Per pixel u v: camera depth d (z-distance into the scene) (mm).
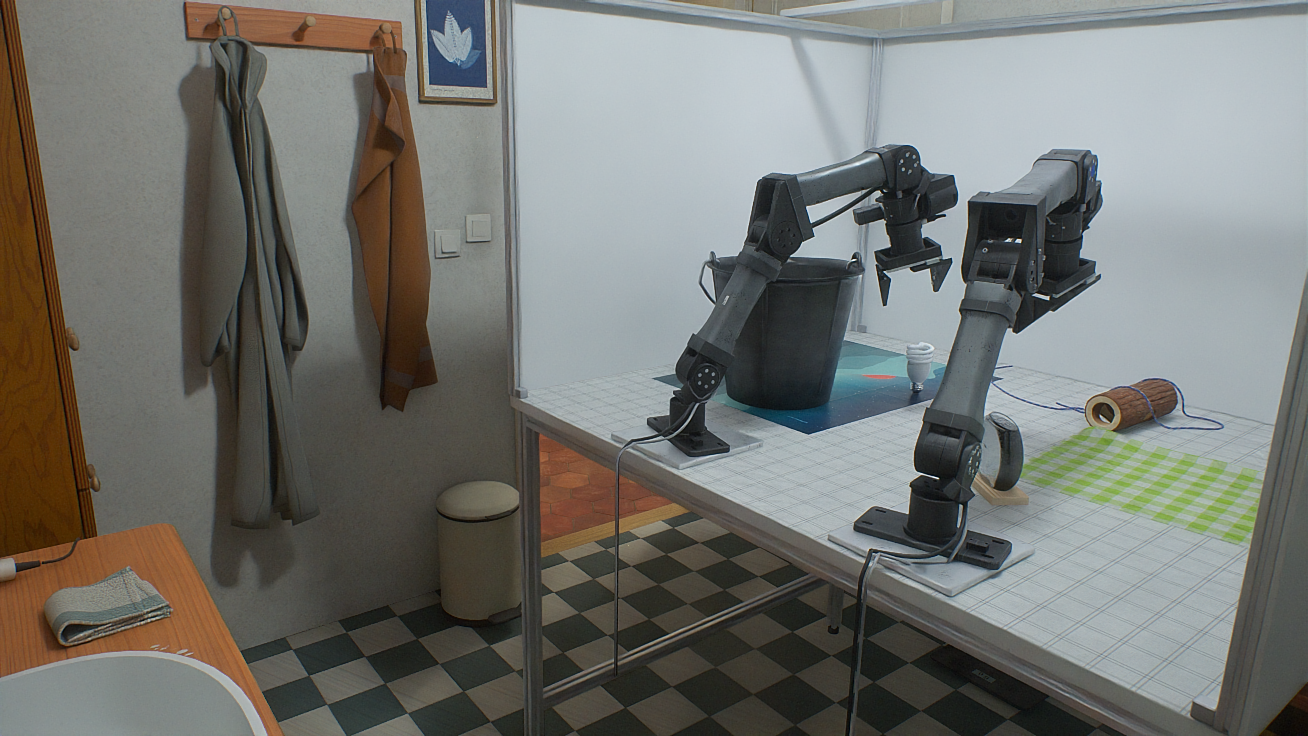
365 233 2359
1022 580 1063
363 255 2366
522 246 1715
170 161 2106
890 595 1087
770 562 3032
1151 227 1790
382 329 2409
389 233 2361
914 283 2252
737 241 2074
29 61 1905
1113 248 1854
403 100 2290
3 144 1392
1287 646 808
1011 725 2214
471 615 2588
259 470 2225
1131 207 1814
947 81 2098
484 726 2171
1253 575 758
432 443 2688
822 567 1181
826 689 2343
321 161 2316
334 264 2394
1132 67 1774
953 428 1111
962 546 1104
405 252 2368
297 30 2198
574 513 3390
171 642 1201
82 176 2006
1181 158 1728
